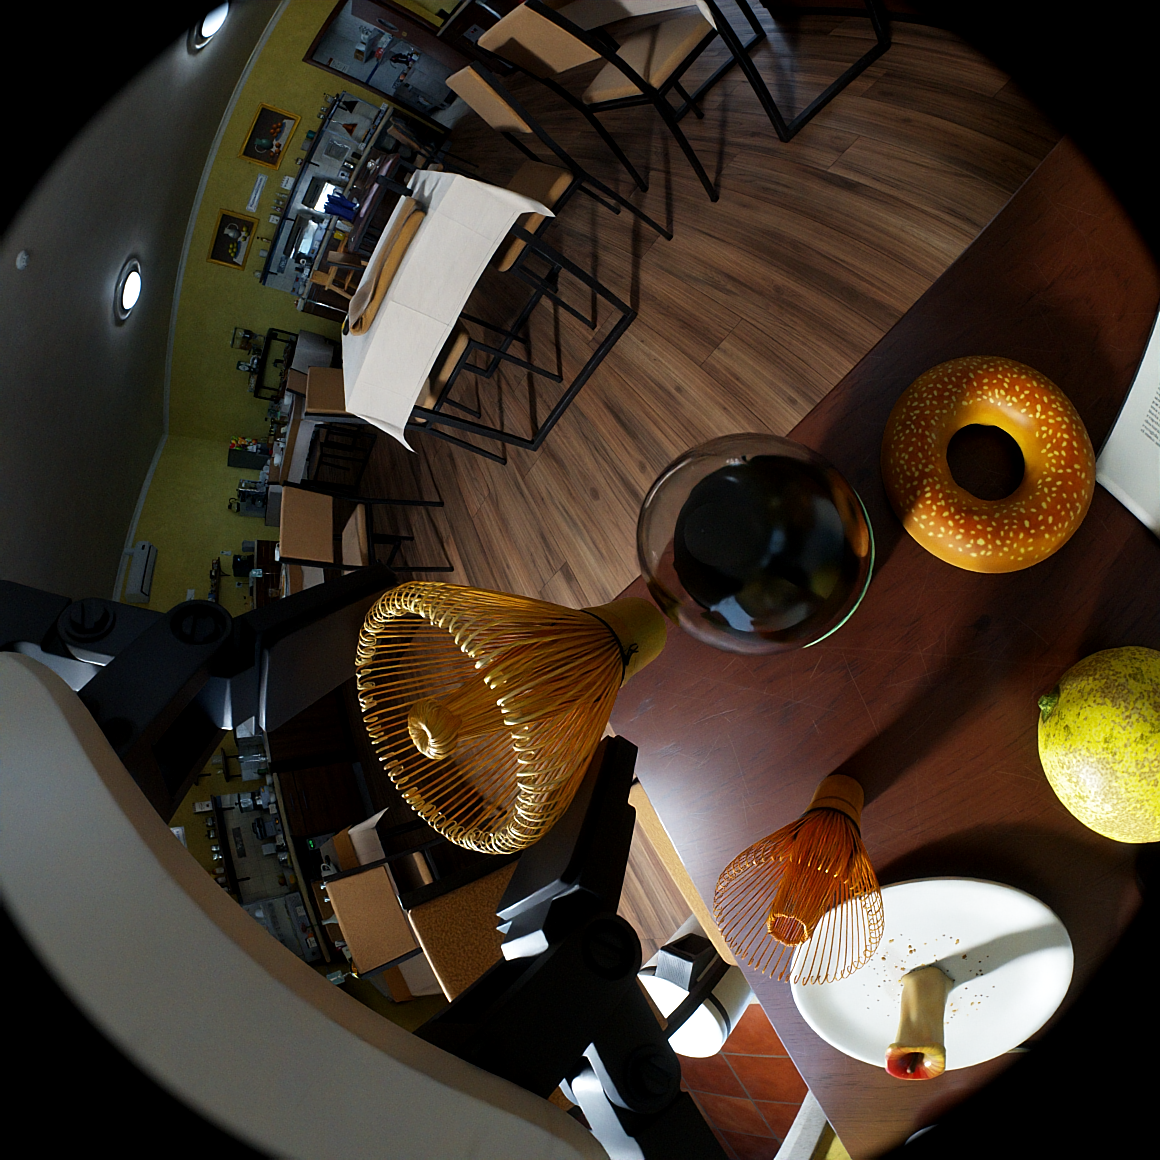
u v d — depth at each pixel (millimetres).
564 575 1391
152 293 2344
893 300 642
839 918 143
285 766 3013
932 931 110
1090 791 56
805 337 809
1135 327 56
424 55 2598
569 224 1456
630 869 1121
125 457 2840
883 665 163
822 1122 204
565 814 70
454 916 382
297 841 2768
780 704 201
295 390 2504
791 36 599
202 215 2514
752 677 215
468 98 670
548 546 1455
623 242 1230
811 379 809
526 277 1060
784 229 809
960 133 385
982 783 119
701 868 223
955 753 131
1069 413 80
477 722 75
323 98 2171
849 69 503
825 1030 124
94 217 894
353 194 3005
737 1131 582
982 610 130
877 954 126
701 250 1004
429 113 4319
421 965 1037
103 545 2482
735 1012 483
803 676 193
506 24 434
